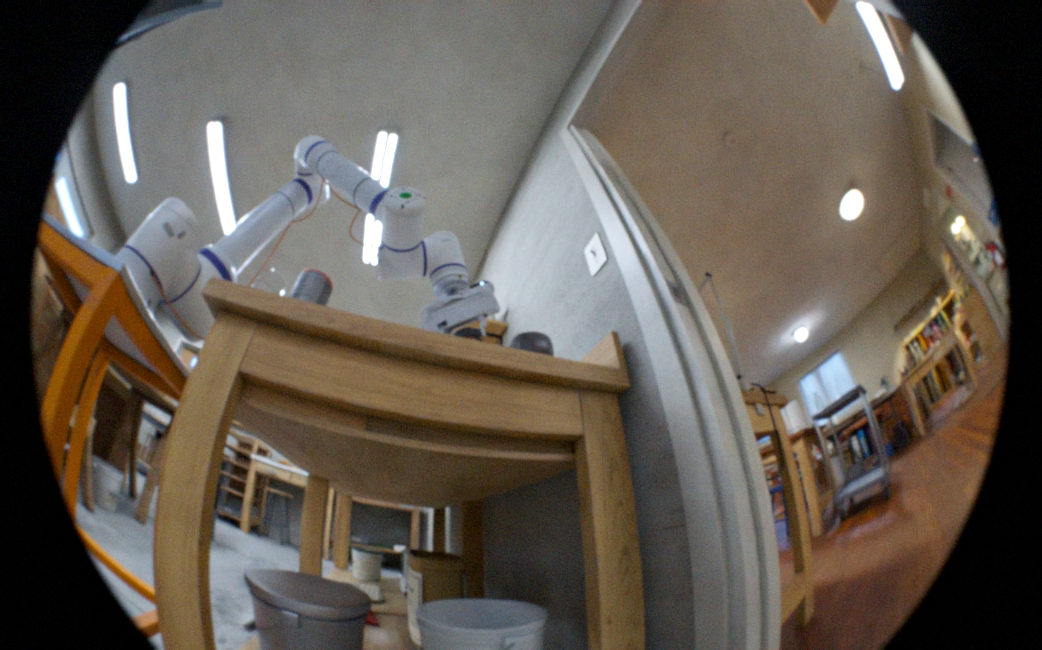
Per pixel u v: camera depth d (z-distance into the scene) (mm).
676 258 608
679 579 300
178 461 178
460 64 1319
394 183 1933
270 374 322
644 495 442
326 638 189
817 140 1269
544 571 625
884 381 2248
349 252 2386
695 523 316
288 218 741
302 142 695
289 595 210
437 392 423
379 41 1111
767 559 223
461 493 857
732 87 1181
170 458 171
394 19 1014
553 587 565
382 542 2615
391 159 1716
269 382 321
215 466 221
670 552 341
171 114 824
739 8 721
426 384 423
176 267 339
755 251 2259
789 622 305
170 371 264
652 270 573
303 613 191
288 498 2399
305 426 354
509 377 488
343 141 1606
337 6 836
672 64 1155
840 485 1749
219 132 1165
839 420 3155
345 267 2517
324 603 231
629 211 693
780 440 653
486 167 1903
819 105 1035
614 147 1640
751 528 263
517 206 1780
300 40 938
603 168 862
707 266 2434
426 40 1165
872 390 2605
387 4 921
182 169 1272
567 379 501
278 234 2113
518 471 535
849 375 3184
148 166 1020
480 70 1362
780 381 4715
